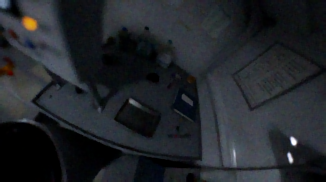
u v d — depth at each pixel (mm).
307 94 140
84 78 161
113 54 597
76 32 81
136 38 793
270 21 301
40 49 65
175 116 648
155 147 446
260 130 304
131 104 494
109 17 584
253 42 478
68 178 143
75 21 67
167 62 822
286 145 172
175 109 638
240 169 297
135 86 578
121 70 572
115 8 519
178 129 593
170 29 697
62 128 258
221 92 671
